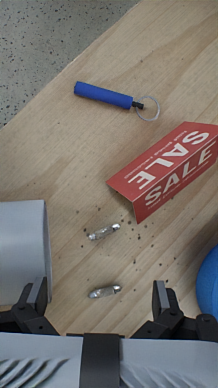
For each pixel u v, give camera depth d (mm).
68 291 368
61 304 367
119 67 379
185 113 383
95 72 377
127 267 373
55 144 371
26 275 268
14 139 368
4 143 368
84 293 369
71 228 370
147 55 382
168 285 376
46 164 370
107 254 372
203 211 381
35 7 977
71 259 369
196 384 83
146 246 375
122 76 379
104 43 379
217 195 383
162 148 355
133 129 378
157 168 323
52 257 368
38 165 369
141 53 381
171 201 379
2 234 269
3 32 968
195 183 381
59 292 367
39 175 369
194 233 380
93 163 374
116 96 365
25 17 974
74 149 373
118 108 378
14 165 368
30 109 371
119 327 370
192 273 378
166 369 86
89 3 990
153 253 376
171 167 308
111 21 993
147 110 380
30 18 975
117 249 373
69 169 372
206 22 389
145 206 336
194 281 378
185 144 330
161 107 381
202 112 384
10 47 969
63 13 983
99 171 374
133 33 382
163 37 384
